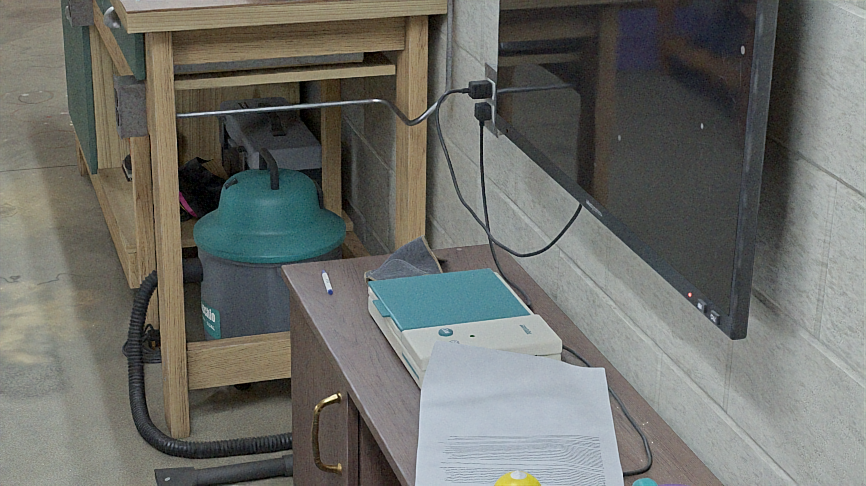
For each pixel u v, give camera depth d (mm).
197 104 4239
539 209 2778
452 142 3216
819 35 1858
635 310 2432
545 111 2430
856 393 1859
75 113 4490
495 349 2412
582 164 2313
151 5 2959
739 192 1870
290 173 3514
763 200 2023
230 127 4062
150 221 3704
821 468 1952
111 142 4206
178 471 3152
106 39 3738
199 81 3164
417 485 2132
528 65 2479
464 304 2557
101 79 4139
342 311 2665
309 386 2767
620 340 2499
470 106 3075
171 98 3066
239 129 3972
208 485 3147
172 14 2948
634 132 2132
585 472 2177
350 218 4054
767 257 2028
